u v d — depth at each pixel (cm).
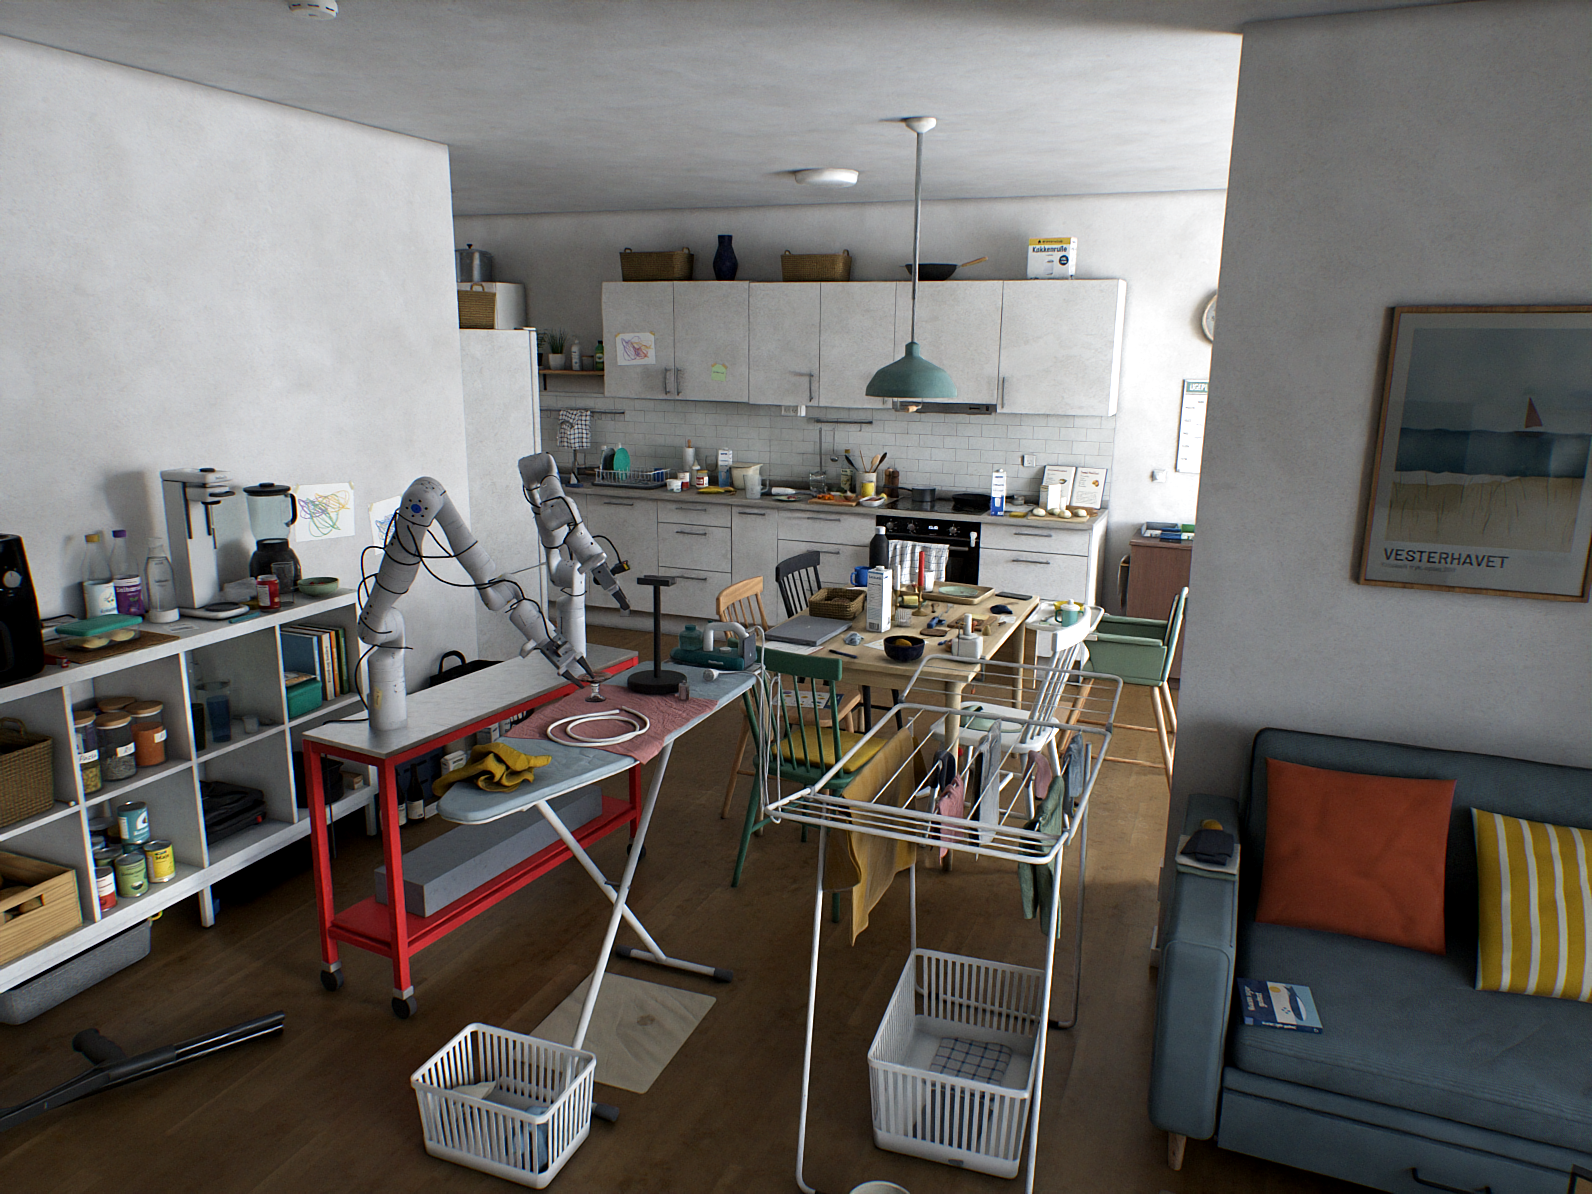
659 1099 276.6
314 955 338.8
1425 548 286.6
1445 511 283.2
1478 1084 222.2
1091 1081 285.4
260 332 395.1
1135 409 621.5
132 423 353.8
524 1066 269.2
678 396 688.3
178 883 339.7
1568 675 282.5
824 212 663.9
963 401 623.2
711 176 555.2
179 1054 283.2
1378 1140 232.2
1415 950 266.3
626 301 688.0
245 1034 295.5
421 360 471.5
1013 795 462.6
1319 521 296.3
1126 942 351.1
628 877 293.8
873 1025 307.1
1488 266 270.9
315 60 329.5
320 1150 258.8
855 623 440.1
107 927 319.5
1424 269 275.8
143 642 326.5
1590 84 256.7
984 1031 298.2
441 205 474.0
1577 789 265.0
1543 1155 221.1
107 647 321.0
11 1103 274.1
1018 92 359.0
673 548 683.3
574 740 270.0
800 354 653.2
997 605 460.2
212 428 380.7
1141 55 311.4
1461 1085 223.1
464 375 505.4
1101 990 325.1
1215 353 297.2
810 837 421.5
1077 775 261.9
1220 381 298.1
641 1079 283.2
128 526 355.8
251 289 390.0
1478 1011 244.3
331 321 424.4
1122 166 509.7
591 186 598.9
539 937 349.8
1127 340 615.6
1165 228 596.9
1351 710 303.1
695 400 720.1
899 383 411.9
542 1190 247.2
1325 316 285.8
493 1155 249.2
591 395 748.0
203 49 319.2
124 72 341.2
